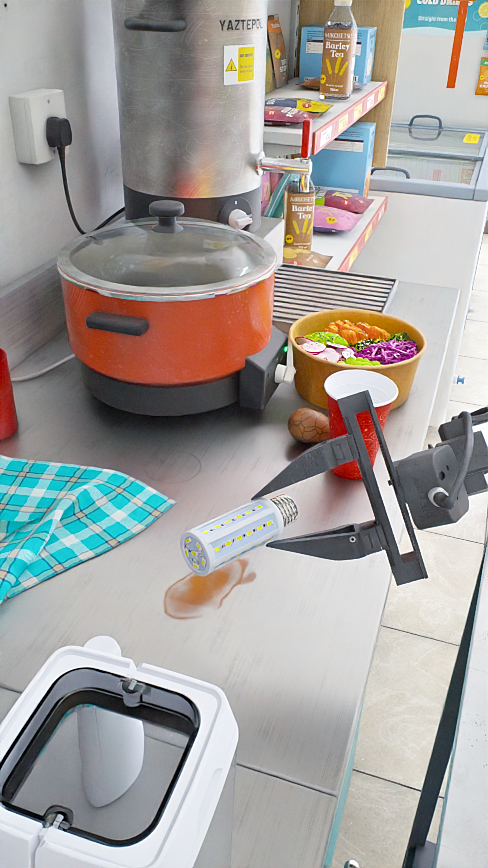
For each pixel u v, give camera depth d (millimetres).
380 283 1312
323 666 613
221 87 1052
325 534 589
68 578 695
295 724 565
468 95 2844
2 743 320
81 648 363
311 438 878
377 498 558
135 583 691
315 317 1050
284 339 974
